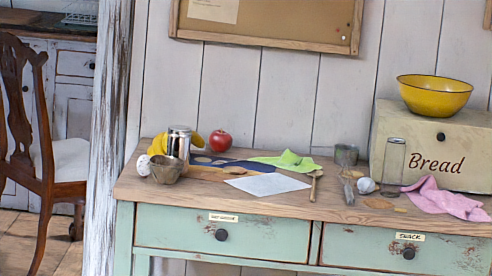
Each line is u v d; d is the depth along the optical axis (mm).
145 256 3537
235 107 3472
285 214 2967
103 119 3477
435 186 3170
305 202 2997
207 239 3017
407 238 2988
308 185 3153
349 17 3376
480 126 3170
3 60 4414
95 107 3490
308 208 2960
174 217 3007
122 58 3433
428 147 3182
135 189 2973
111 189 3527
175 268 3604
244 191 3043
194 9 3394
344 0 3365
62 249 5016
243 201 2965
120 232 3023
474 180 3193
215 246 3021
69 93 5309
